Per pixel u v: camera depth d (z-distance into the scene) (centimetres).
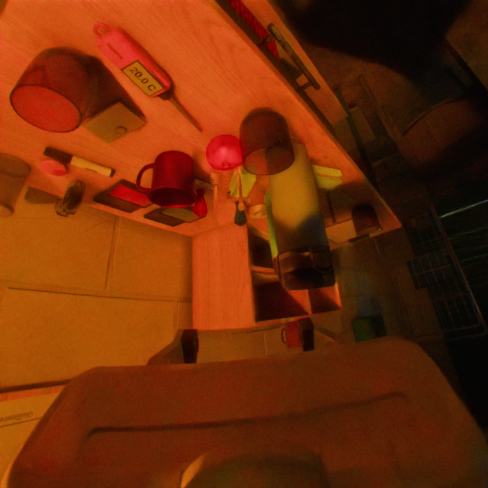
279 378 11.7
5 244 46.3
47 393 40.4
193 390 11.2
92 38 28.3
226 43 31.5
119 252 66.9
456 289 293.1
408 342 12.9
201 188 56.4
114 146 45.0
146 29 28.6
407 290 329.4
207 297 73.6
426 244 335.4
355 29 131.4
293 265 34.9
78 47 28.9
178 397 10.8
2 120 36.4
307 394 10.6
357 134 142.1
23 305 44.5
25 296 45.4
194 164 50.4
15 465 7.2
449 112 107.6
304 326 17.1
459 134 99.4
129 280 65.5
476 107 100.8
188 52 31.9
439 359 273.3
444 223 332.4
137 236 73.8
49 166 45.9
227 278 72.6
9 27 25.4
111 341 54.6
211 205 68.8
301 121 45.1
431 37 137.9
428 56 149.1
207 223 79.3
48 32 26.8
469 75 117.0
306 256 34.9
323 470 7.4
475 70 161.4
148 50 30.8
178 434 9.2
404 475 6.9
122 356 54.9
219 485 7.0
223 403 10.4
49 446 8.0
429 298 309.3
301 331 16.9
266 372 12.1
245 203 64.9
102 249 63.3
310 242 36.0
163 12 27.2
